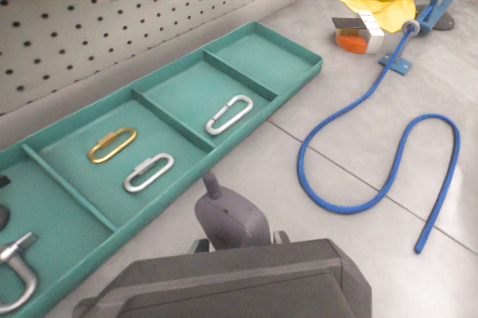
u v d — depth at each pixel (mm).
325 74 584
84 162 370
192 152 407
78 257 301
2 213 308
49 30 345
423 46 729
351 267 143
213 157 387
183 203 362
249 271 130
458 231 404
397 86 600
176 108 454
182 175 382
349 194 413
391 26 765
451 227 407
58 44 360
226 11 578
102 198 344
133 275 126
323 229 372
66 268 293
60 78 380
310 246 153
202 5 520
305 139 456
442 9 801
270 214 373
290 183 408
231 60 554
